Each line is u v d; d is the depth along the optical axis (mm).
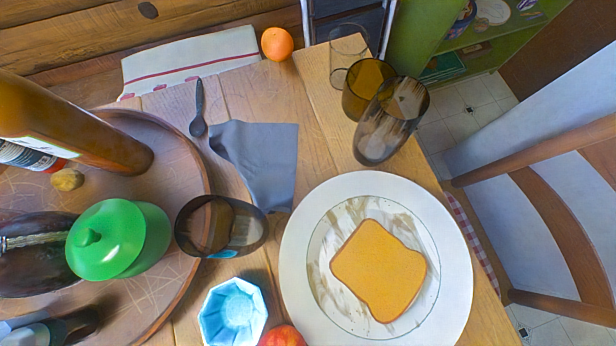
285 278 310
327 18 960
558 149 407
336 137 395
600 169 381
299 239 327
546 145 423
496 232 946
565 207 444
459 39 956
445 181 678
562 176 659
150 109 415
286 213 358
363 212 349
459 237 322
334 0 788
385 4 886
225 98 422
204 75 689
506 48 1188
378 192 347
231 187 371
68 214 277
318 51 450
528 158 456
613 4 838
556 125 643
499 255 959
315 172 377
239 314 311
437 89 1293
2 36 669
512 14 993
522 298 547
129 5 701
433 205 337
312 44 929
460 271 311
